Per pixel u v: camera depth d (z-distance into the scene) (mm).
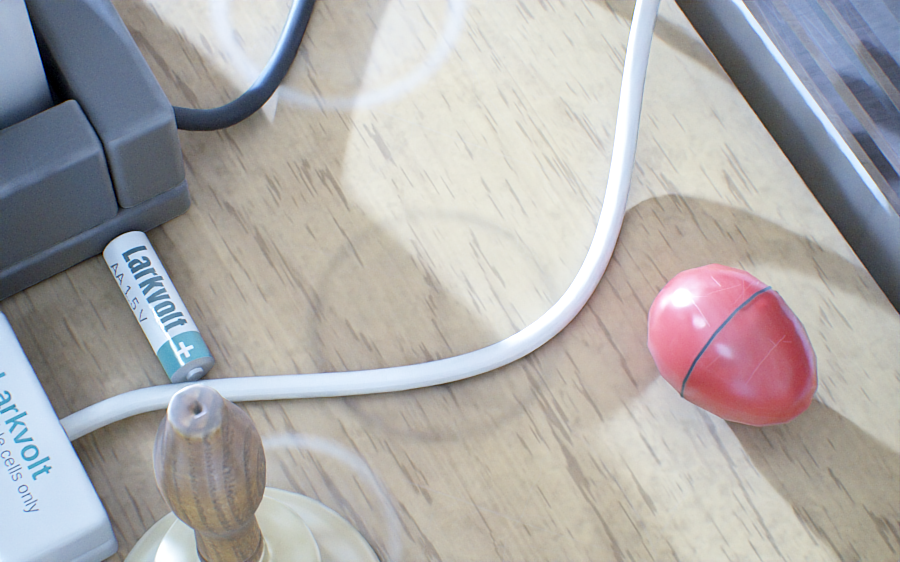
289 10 696
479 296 651
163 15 694
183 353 625
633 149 664
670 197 668
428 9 697
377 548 615
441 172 670
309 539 559
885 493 626
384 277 653
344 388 630
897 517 622
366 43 691
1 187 591
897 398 639
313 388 630
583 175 671
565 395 637
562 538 617
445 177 669
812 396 612
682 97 684
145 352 641
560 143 676
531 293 652
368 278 653
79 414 617
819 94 642
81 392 634
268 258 656
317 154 672
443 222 662
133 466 624
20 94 601
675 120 680
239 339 643
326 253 657
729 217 665
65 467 592
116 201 634
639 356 643
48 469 591
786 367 602
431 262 656
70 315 646
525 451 629
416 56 689
